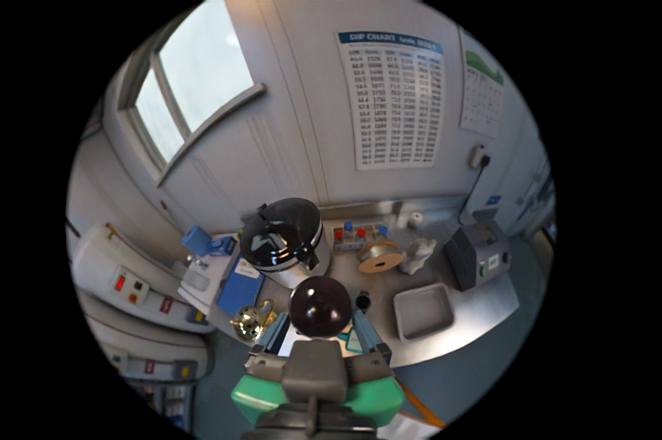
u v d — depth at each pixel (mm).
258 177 485
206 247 705
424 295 247
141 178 472
